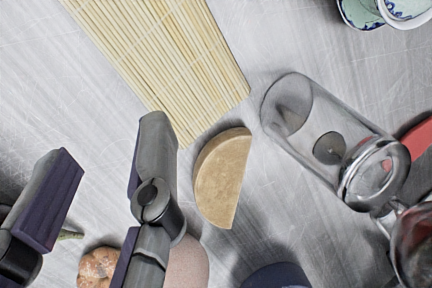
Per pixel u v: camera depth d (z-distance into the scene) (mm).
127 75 245
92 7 216
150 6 226
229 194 315
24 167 273
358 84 320
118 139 282
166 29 237
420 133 364
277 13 259
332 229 443
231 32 258
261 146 330
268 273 431
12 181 277
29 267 75
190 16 234
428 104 361
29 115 251
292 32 271
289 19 265
